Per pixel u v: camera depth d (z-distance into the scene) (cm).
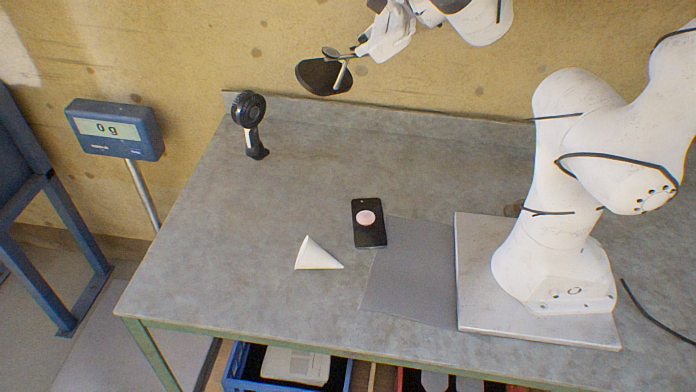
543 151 72.3
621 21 98.0
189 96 129.0
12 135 137.5
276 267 92.6
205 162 112.9
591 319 84.6
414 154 116.9
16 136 137.6
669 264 95.6
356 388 136.9
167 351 159.3
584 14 98.1
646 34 99.2
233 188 107.2
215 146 117.0
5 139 136.1
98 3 113.3
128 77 127.6
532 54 105.8
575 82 67.7
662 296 90.4
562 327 83.3
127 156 132.7
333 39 110.5
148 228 176.1
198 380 153.7
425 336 83.3
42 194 170.9
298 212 102.7
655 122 58.3
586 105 64.7
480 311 85.0
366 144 119.1
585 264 81.2
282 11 107.6
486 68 109.9
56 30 120.6
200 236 97.4
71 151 152.2
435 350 81.6
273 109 122.9
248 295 88.1
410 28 84.3
